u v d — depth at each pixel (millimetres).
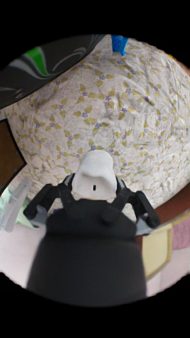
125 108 111
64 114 119
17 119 111
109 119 126
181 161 160
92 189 138
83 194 141
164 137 130
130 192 102
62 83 80
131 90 86
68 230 51
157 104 92
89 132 142
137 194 96
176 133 117
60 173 210
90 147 161
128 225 57
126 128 132
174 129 113
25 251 193
